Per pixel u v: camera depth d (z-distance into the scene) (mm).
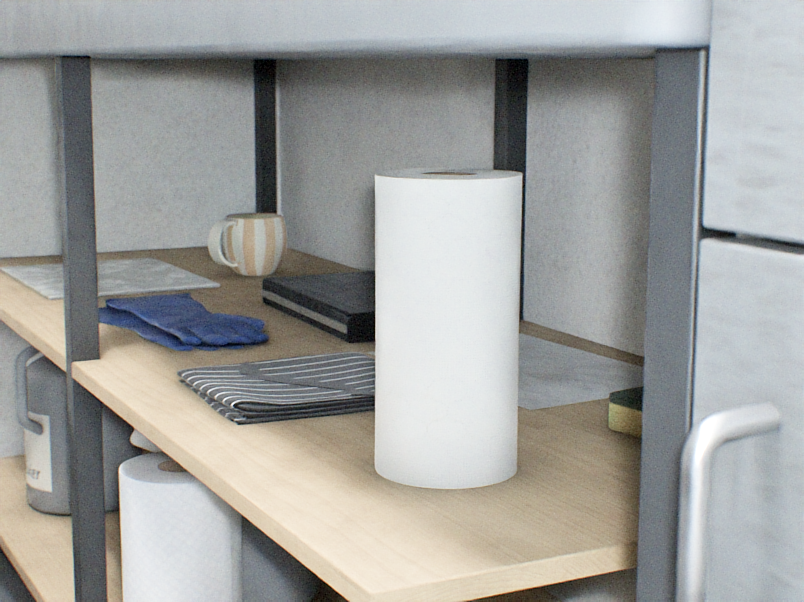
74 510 1492
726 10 488
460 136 1863
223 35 879
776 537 483
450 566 866
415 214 996
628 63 1521
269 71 2354
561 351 1515
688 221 536
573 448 1133
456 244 993
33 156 2241
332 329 1596
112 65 2278
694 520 467
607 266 1584
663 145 546
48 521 1952
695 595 472
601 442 1152
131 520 1388
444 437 1017
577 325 1646
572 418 1229
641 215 1520
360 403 1251
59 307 1775
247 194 2421
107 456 1970
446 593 848
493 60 1773
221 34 882
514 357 1040
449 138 1890
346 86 2172
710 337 507
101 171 2296
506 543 908
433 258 996
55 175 2262
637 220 1527
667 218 547
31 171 2243
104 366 1431
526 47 575
